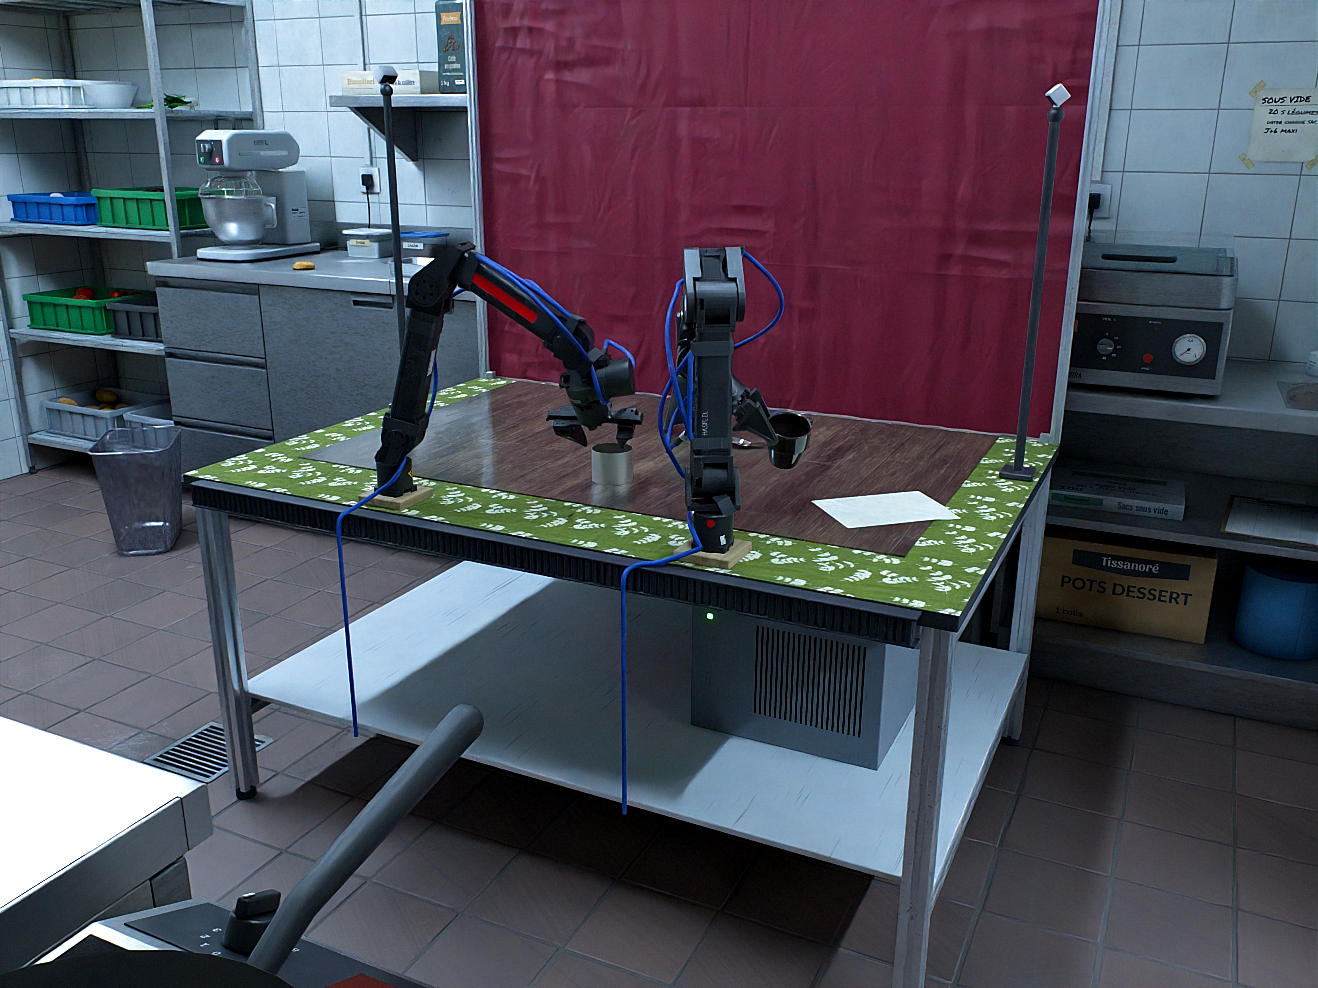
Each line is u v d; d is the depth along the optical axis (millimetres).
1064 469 2941
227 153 3626
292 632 3119
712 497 1712
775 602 1617
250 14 3991
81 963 539
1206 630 2799
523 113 2728
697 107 2531
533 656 2461
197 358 3823
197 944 634
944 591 1609
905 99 2332
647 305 2726
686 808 1913
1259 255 2857
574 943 1935
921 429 2466
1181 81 2827
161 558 3647
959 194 2337
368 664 2421
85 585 3431
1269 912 2021
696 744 2112
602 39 2587
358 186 4012
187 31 4156
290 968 625
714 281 1676
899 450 2304
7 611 3245
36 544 3766
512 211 2814
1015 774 2448
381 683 2338
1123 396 2531
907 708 2197
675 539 1808
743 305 1634
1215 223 2880
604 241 2726
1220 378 2462
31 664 2926
